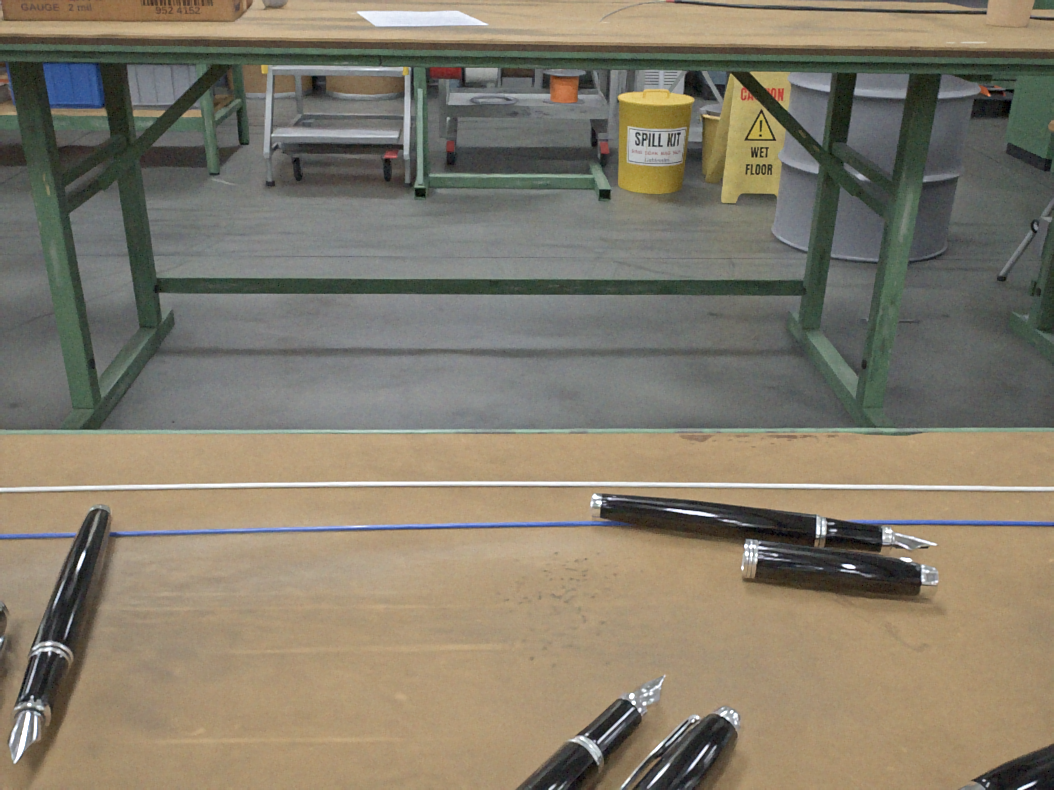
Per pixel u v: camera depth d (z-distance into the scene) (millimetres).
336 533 386
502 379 2651
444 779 278
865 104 3385
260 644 327
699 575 366
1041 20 2437
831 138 2651
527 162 4881
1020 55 1826
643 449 450
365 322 2991
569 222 3973
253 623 337
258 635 331
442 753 287
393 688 310
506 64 1810
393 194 4302
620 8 2378
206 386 2580
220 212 4007
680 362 2772
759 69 1832
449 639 331
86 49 1757
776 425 2444
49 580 356
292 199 4200
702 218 4059
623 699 289
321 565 367
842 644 333
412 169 4710
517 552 376
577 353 2814
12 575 358
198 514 396
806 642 333
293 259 3502
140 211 2658
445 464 434
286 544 378
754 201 4310
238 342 2839
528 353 2808
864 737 296
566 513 401
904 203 2216
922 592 348
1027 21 2160
